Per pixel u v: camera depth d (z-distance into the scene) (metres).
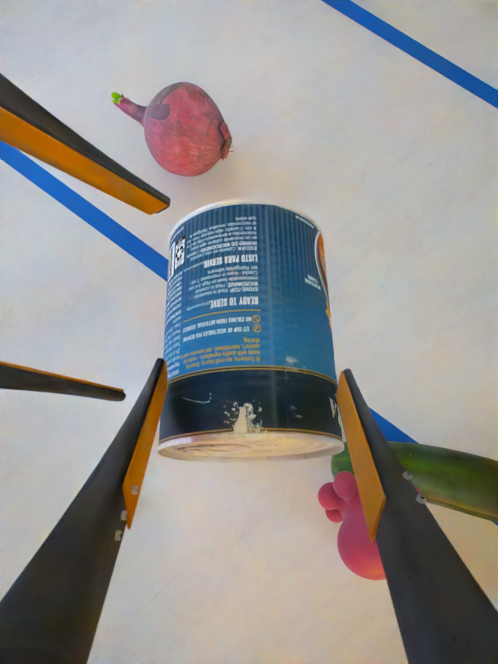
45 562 0.105
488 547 0.370
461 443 0.383
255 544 0.368
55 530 0.113
